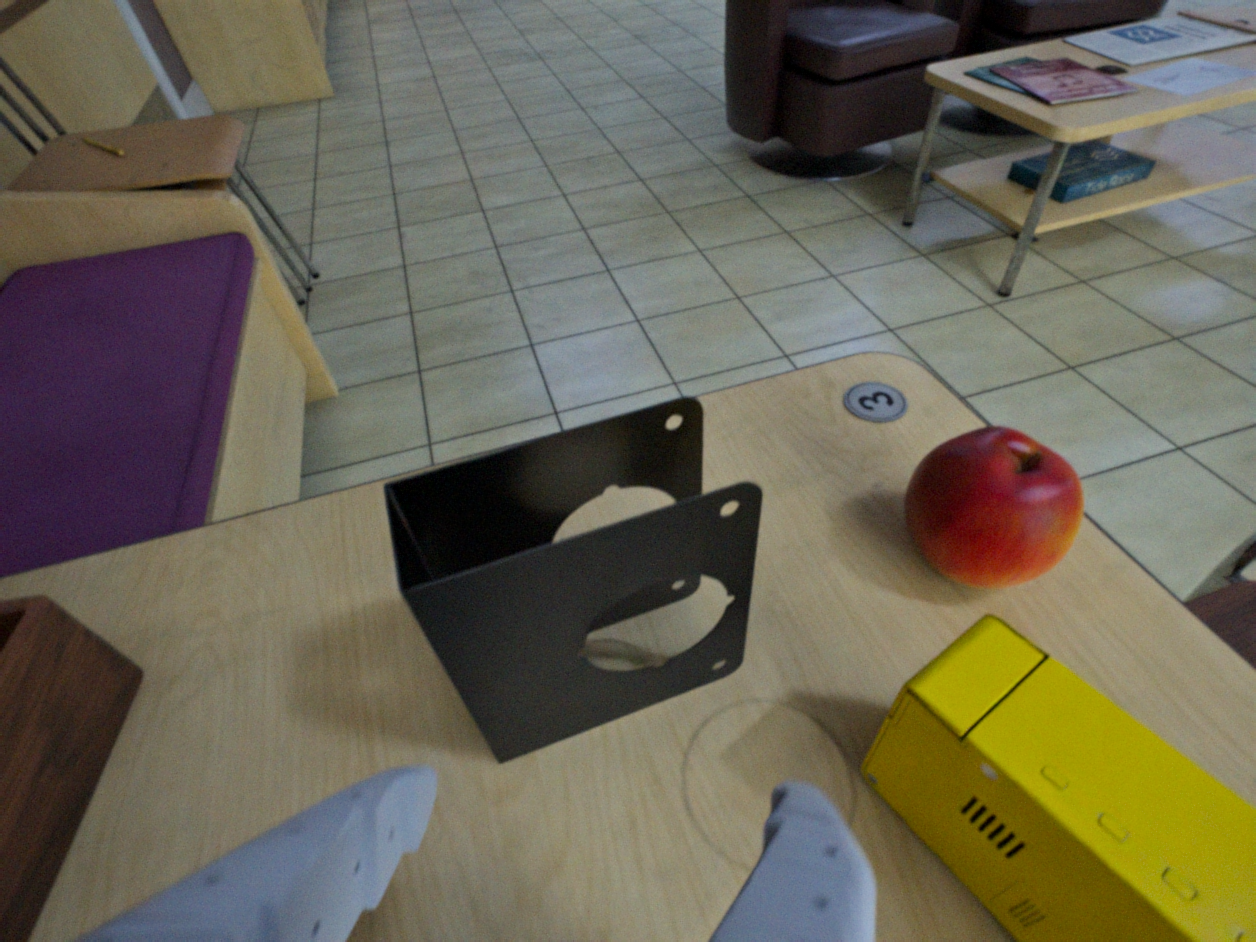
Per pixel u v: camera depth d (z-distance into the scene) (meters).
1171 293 1.736
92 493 0.808
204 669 0.302
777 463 0.369
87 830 0.257
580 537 0.184
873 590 0.308
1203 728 0.255
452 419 1.572
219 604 0.326
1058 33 2.241
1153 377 1.514
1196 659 0.274
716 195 2.325
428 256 2.148
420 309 1.925
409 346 1.797
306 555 0.345
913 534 0.298
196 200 1.282
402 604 0.320
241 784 0.264
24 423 0.901
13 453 0.865
